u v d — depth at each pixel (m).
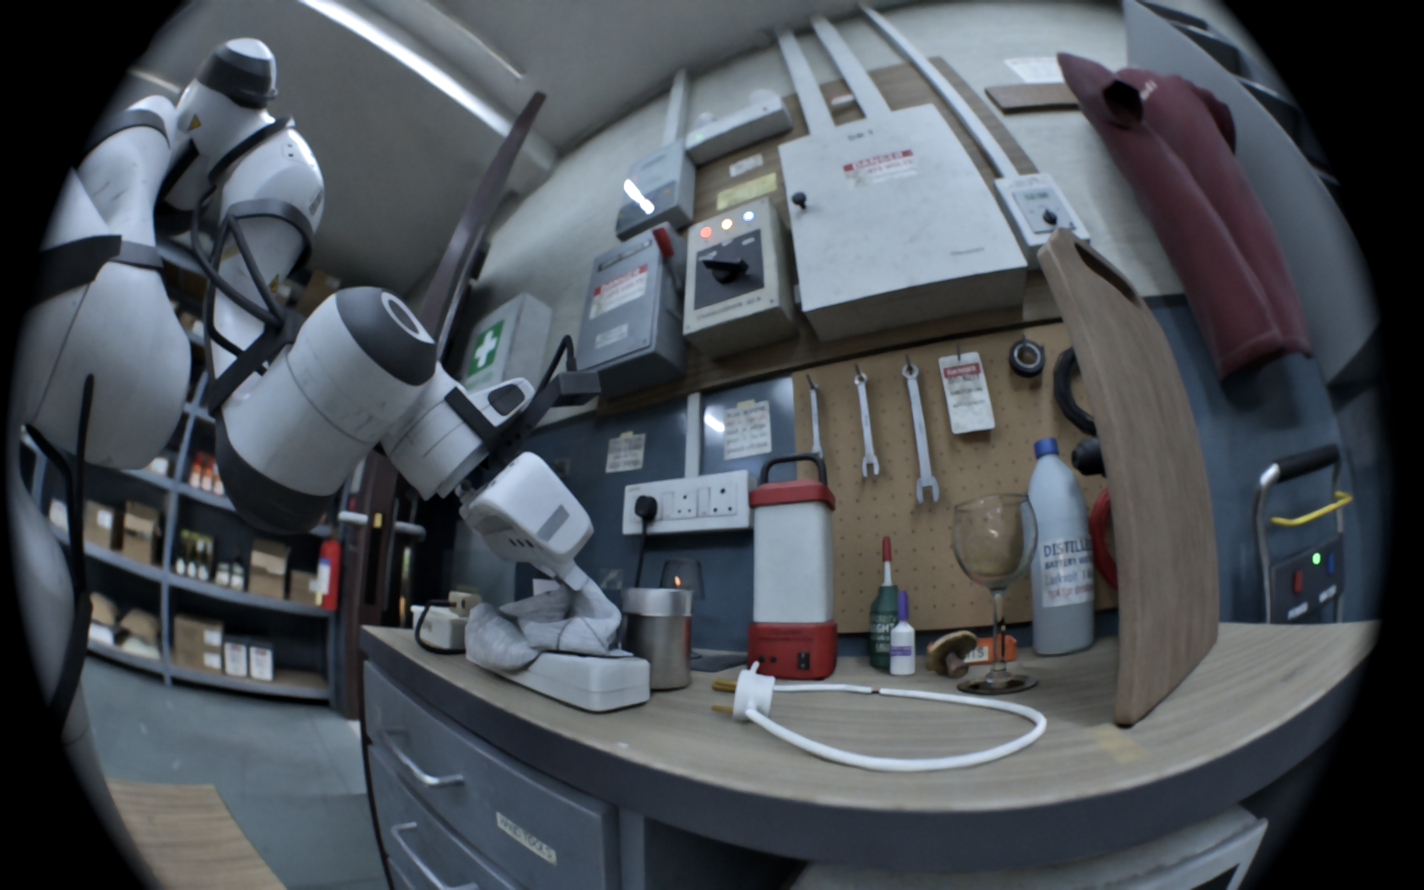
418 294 2.269
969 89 0.607
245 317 0.192
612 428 0.894
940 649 0.340
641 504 0.708
